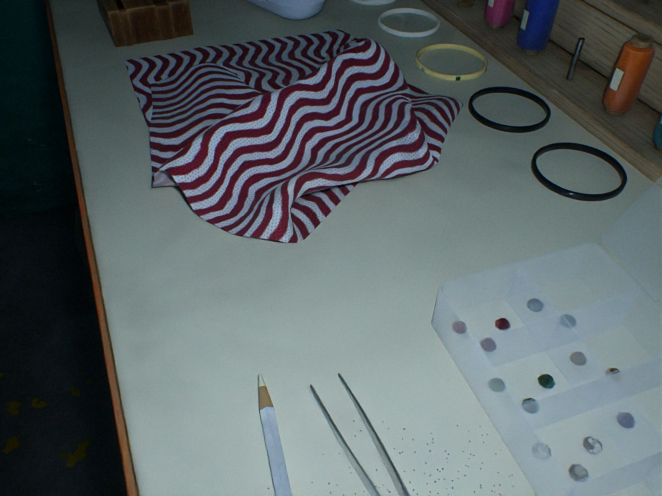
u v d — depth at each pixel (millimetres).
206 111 458
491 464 274
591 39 524
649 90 482
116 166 432
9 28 1250
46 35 1285
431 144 443
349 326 331
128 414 289
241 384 302
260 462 273
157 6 558
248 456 275
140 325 328
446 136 469
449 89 523
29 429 1109
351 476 269
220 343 320
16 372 1197
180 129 446
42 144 1439
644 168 435
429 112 468
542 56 546
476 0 637
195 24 607
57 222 1522
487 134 473
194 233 382
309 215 395
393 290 351
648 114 477
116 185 416
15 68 1305
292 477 268
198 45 573
